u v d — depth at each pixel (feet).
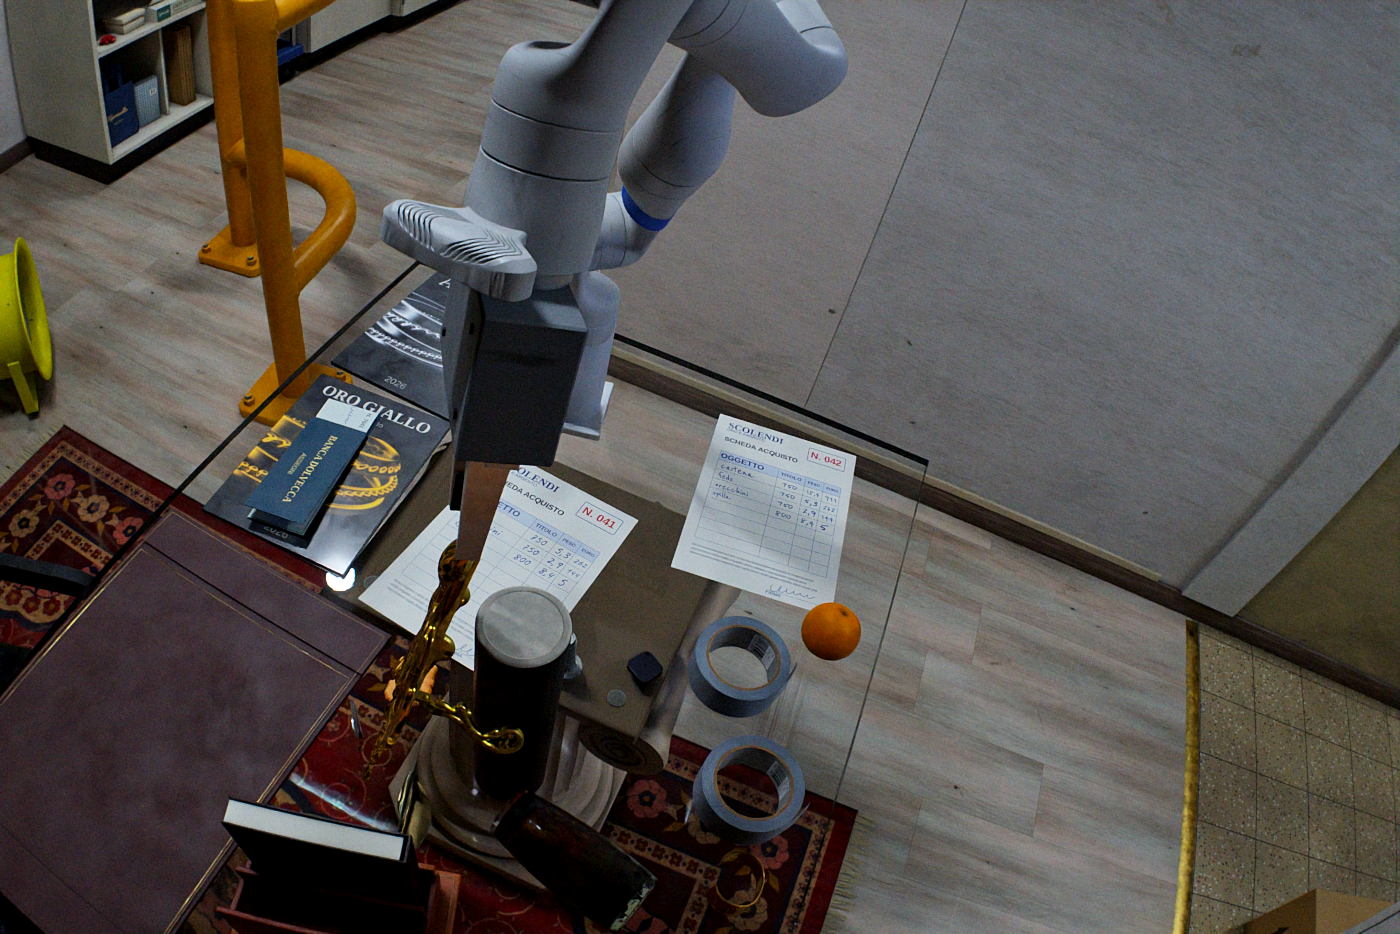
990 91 5.217
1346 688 7.145
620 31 1.239
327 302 7.983
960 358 6.633
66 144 8.442
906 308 6.524
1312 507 6.115
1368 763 6.554
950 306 6.372
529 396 1.493
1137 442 6.497
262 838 1.989
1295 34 4.143
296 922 2.372
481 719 2.432
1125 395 6.277
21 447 6.140
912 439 7.318
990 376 6.635
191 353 7.215
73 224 8.109
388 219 1.369
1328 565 6.456
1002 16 4.865
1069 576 7.452
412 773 2.565
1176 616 7.371
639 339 7.670
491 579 3.418
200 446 6.570
